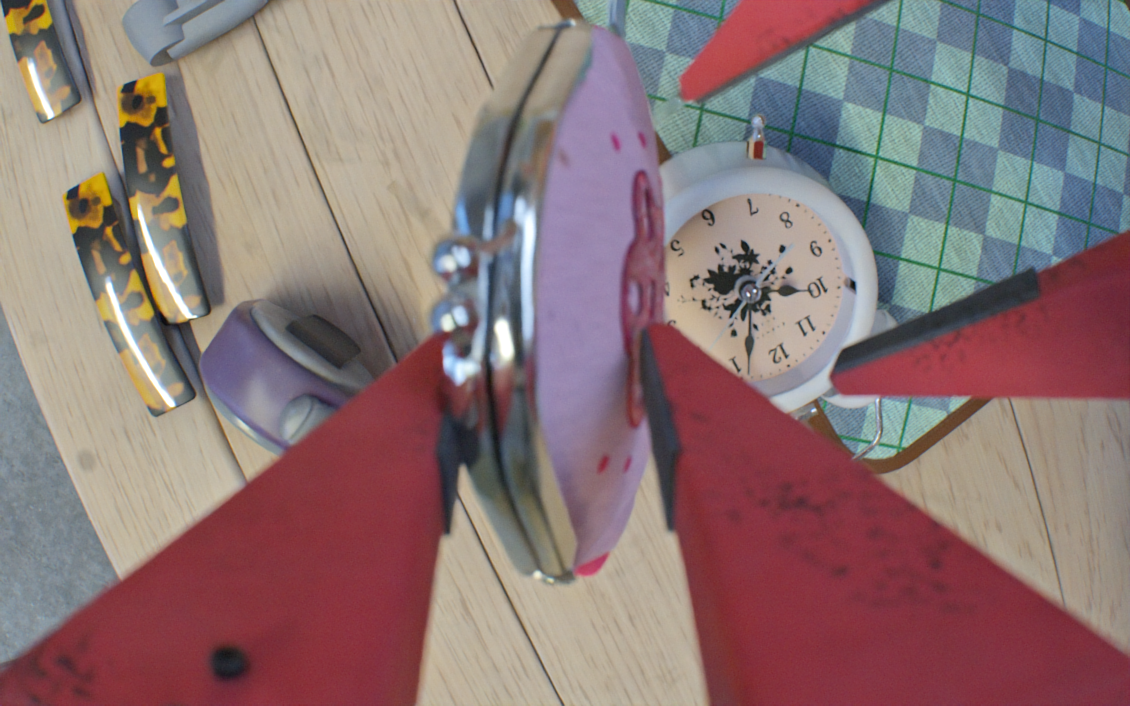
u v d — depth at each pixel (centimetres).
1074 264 12.0
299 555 7.9
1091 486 32.6
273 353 25.0
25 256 29.9
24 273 29.9
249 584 7.4
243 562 7.7
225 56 30.5
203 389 30.6
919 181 31.7
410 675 7.4
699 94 13.3
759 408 10.6
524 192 10.3
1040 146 32.1
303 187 30.6
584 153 12.3
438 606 30.8
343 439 10.0
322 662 6.5
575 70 12.2
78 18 30.1
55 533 116.2
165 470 30.2
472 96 31.0
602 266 12.2
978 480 32.2
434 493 9.6
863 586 7.3
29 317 29.9
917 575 7.3
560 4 30.9
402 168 30.9
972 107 31.9
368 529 8.3
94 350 30.1
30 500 115.9
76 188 29.1
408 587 7.8
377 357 30.8
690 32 31.2
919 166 31.7
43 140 30.0
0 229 29.8
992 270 31.9
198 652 6.5
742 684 6.4
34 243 29.9
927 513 8.3
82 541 116.5
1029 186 32.1
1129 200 32.4
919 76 31.8
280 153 30.6
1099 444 32.6
